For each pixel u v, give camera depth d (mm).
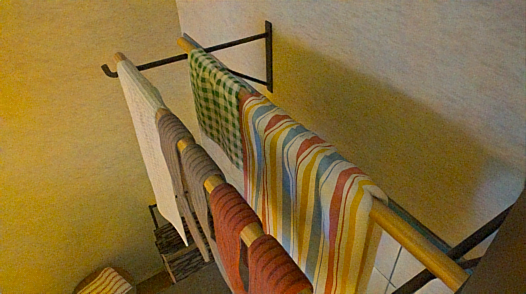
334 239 448
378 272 789
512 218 195
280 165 516
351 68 644
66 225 1545
